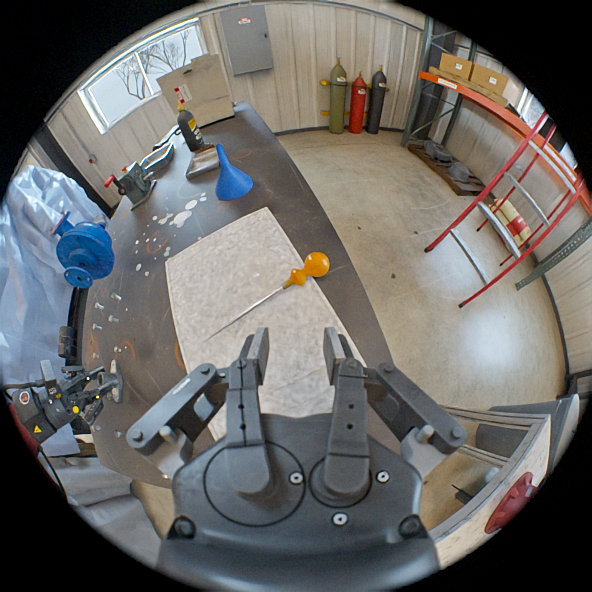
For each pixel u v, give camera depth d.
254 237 0.342
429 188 1.623
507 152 0.915
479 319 1.042
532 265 1.161
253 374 0.082
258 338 0.113
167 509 0.572
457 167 1.480
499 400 0.756
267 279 0.306
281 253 0.323
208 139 0.629
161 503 0.593
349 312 0.281
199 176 0.473
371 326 0.270
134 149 1.472
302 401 0.234
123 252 0.383
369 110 1.854
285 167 0.440
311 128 2.232
